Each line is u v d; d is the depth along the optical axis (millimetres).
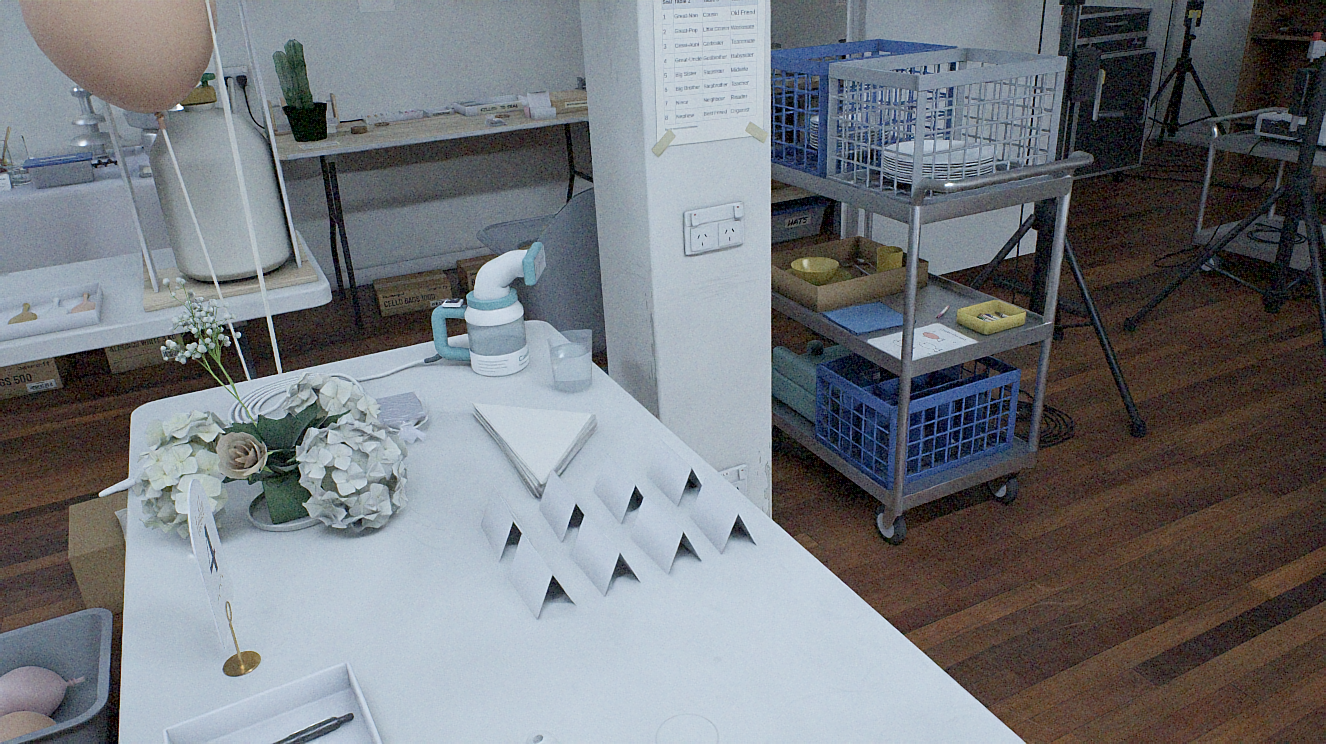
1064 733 1756
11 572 2396
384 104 4146
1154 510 2401
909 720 830
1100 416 2869
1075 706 1815
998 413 2433
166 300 1935
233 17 3777
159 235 3186
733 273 1684
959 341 2187
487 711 865
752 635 941
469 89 4288
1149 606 2067
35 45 3522
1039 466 2622
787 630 946
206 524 889
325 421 1210
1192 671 1884
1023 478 2569
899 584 2179
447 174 4376
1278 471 2539
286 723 856
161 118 1597
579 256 2030
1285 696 1812
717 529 1084
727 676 891
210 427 1113
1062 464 2626
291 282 2027
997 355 3312
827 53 2463
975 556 2262
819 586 1007
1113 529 2335
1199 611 2045
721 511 1084
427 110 4139
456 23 4164
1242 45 5773
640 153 1545
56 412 3260
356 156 4169
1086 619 2039
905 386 2080
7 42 3482
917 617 2072
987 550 2281
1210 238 3861
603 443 1320
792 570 1035
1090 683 1867
